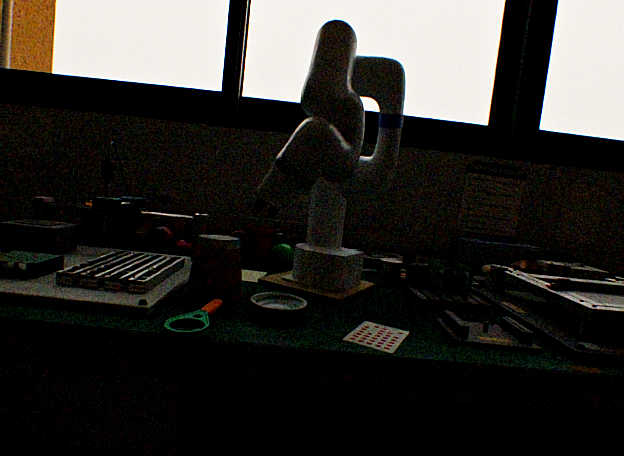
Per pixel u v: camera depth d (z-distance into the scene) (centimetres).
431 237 129.2
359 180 81.1
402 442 139.0
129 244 111.9
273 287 82.9
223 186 129.3
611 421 127.1
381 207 131.0
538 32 126.0
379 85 75.3
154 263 78.8
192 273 69.1
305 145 60.4
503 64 131.5
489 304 79.7
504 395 54.5
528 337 62.2
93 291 62.6
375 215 131.3
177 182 128.9
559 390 54.6
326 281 80.4
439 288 81.5
